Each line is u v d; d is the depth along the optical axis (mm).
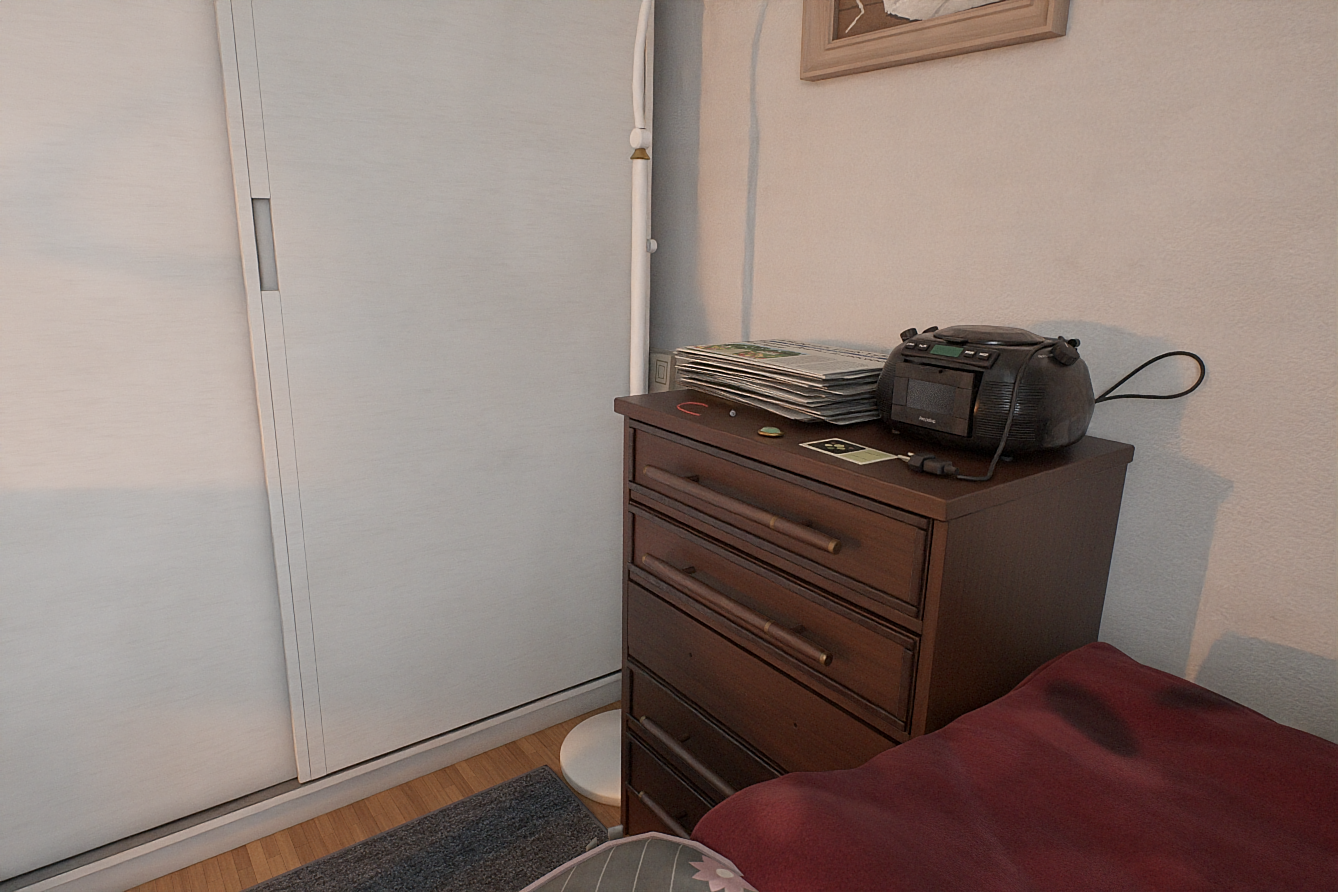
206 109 1178
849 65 1331
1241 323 970
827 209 1459
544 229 1519
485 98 1399
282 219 1248
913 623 887
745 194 1623
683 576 1157
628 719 1403
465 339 1471
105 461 1195
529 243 1507
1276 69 911
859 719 976
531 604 1683
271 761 1442
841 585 967
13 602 1163
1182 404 1034
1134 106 1032
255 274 1242
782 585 1038
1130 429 1089
